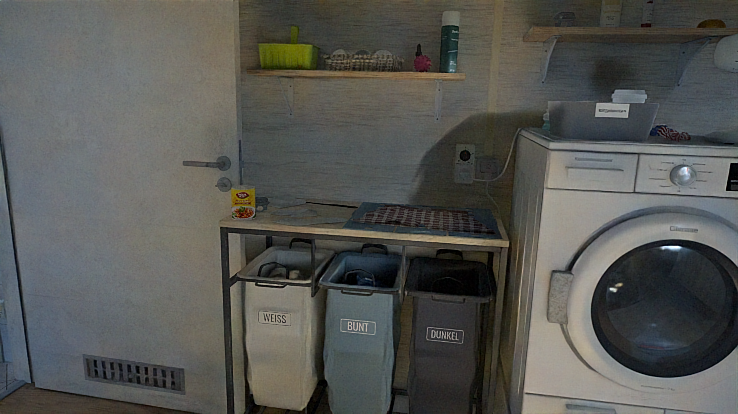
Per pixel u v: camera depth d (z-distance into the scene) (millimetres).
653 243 1124
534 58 1712
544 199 1178
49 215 1966
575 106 1161
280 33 1836
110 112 1819
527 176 1436
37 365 2133
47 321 2074
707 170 1102
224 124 1740
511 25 1703
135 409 2043
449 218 1628
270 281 1610
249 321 1676
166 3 1693
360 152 1878
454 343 1566
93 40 1774
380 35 1780
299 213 1660
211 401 1990
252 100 1906
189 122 1765
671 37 1495
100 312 2010
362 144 1871
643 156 1118
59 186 1927
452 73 1571
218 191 1797
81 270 1987
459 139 1809
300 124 1894
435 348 1580
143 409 2044
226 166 1761
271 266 1898
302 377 1693
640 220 1125
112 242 1931
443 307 1550
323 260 1913
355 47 1803
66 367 2103
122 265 1943
